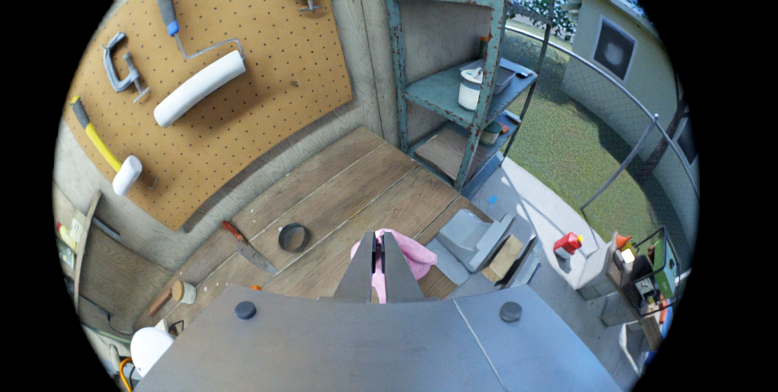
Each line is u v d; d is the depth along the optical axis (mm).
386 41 557
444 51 757
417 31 594
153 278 380
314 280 430
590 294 690
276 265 462
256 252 481
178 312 365
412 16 530
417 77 773
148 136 229
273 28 312
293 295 412
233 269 463
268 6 262
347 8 397
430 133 1137
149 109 201
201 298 405
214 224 541
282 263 464
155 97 200
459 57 852
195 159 369
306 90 491
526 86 706
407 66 695
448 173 901
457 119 593
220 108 352
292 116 515
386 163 612
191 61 227
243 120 418
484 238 311
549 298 881
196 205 433
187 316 361
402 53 595
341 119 674
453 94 675
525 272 259
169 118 225
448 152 976
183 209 401
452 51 788
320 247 480
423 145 1031
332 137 700
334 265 448
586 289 726
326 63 471
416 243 174
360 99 669
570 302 795
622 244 523
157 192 308
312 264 455
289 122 521
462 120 578
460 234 374
